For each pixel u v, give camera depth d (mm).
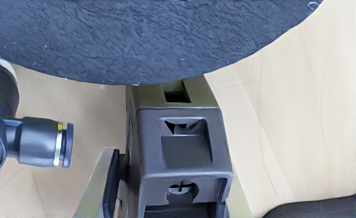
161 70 121
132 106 136
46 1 108
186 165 116
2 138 114
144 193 116
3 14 108
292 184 194
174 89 142
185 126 128
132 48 116
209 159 118
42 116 162
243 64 158
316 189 199
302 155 185
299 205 198
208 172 115
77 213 119
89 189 130
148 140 120
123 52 117
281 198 199
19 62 116
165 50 118
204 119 126
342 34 154
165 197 123
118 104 162
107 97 160
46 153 118
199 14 113
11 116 127
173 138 127
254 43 119
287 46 155
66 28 112
